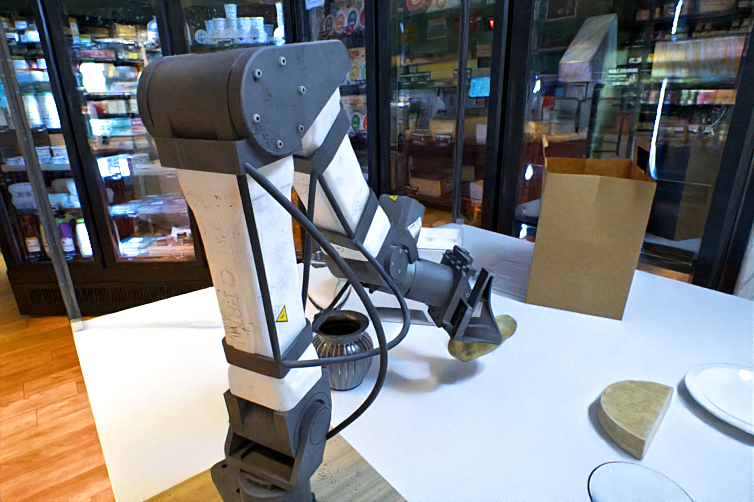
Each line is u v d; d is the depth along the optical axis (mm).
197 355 717
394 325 802
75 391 2040
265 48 246
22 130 697
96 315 2778
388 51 1690
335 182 372
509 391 615
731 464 484
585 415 565
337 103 348
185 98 254
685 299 879
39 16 2155
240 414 365
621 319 800
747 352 694
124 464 501
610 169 951
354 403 597
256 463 379
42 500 1472
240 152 244
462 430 545
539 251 832
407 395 612
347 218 402
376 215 442
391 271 469
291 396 340
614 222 754
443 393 614
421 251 756
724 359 677
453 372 661
